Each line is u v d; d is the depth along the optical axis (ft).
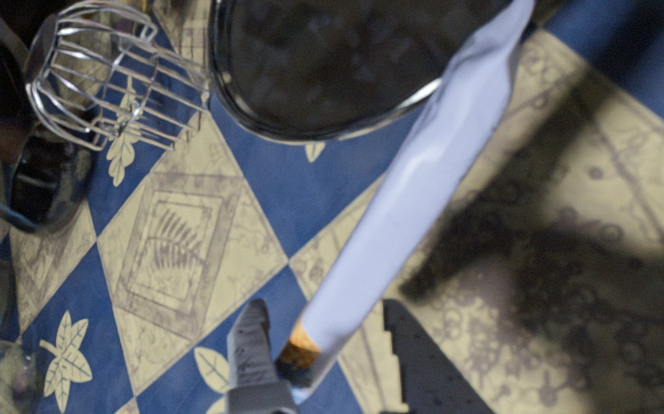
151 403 1.335
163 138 1.552
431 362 0.541
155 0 1.766
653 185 0.604
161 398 1.308
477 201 0.788
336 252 0.985
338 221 0.996
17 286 2.201
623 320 0.604
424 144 0.466
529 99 0.751
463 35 0.706
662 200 0.593
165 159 1.521
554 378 0.654
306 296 1.020
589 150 0.672
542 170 0.719
